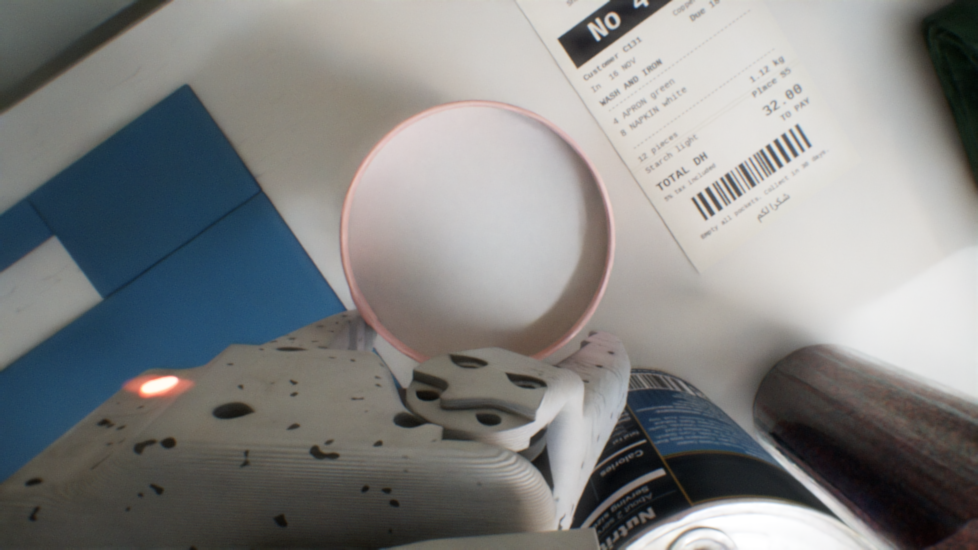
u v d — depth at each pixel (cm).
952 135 23.5
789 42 22.9
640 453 16.7
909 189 23.7
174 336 23.6
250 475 6.2
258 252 23.2
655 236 23.8
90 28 25.3
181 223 23.0
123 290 23.3
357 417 6.9
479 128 12.8
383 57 22.7
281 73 22.7
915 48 23.1
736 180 23.5
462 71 22.8
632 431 18.2
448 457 6.3
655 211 23.6
